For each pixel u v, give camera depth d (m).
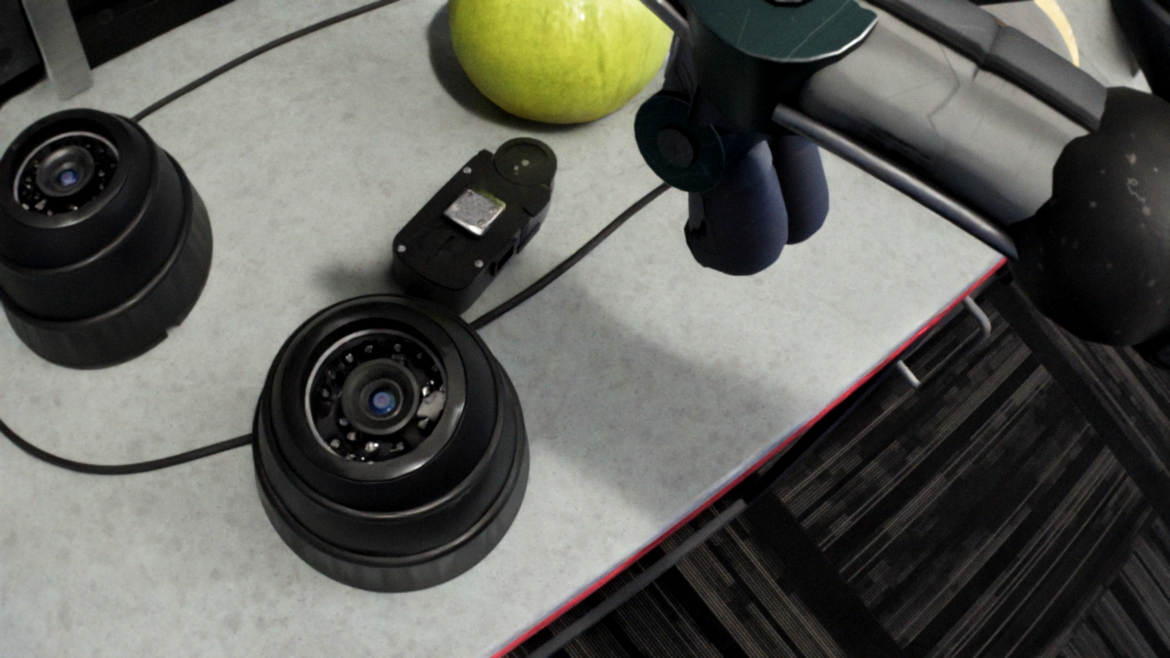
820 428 0.915
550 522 0.314
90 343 0.293
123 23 0.365
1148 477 1.441
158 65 0.380
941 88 0.064
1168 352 0.062
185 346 0.319
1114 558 1.350
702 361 0.354
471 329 0.283
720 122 0.105
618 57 0.344
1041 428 1.447
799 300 0.375
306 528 0.267
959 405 1.438
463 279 0.328
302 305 0.336
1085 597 1.308
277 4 0.409
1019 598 1.290
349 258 0.349
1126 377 1.538
